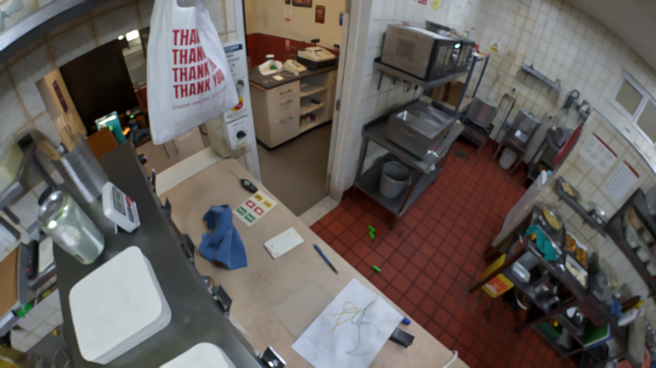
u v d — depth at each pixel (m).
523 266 1.442
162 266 0.283
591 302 0.874
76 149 0.283
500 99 2.934
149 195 0.364
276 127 2.748
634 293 0.665
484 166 3.103
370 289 0.729
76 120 1.409
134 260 0.252
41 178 0.484
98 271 0.233
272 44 4.013
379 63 1.423
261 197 0.960
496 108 2.780
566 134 1.967
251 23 3.899
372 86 1.628
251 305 0.681
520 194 2.756
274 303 0.690
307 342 0.615
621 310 0.688
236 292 0.705
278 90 2.416
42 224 0.182
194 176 1.031
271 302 0.692
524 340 1.467
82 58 1.241
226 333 0.237
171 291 0.262
